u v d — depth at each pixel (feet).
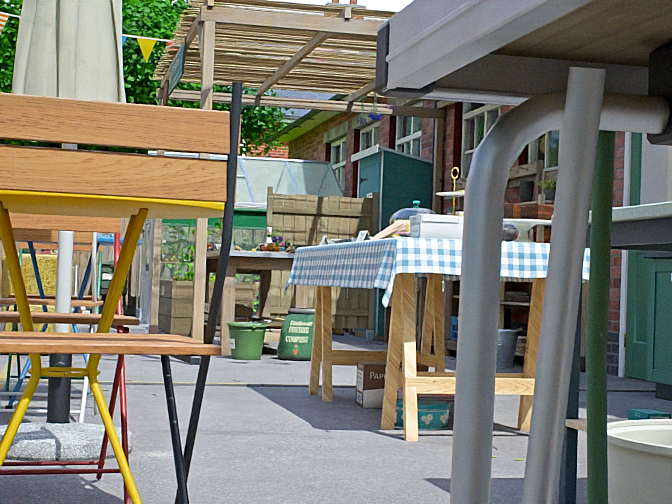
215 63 33.434
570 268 1.925
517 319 32.012
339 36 29.177
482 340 2.096
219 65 33.769
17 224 10.265
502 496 10.477
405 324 14.286
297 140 62.971
